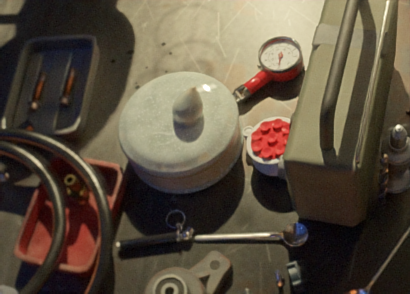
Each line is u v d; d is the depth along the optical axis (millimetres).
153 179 885
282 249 856
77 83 1001
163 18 1071
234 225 877
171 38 1048
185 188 894
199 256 856
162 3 1089
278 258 850
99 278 812
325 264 843
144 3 1091
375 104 791
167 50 1036
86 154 944
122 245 854
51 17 1088
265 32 1045
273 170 894
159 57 1030
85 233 874
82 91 992
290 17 1059
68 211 892
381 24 843
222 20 1062
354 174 744
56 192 867
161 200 900
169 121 881
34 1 1110
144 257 857
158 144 865
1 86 1017
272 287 830
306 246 857
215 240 867
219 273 826
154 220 885
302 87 811
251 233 870
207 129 874
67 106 976
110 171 908
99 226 838
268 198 895
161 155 858
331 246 855
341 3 864
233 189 905
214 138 870
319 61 817
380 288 823
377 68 795
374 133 801
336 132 763
